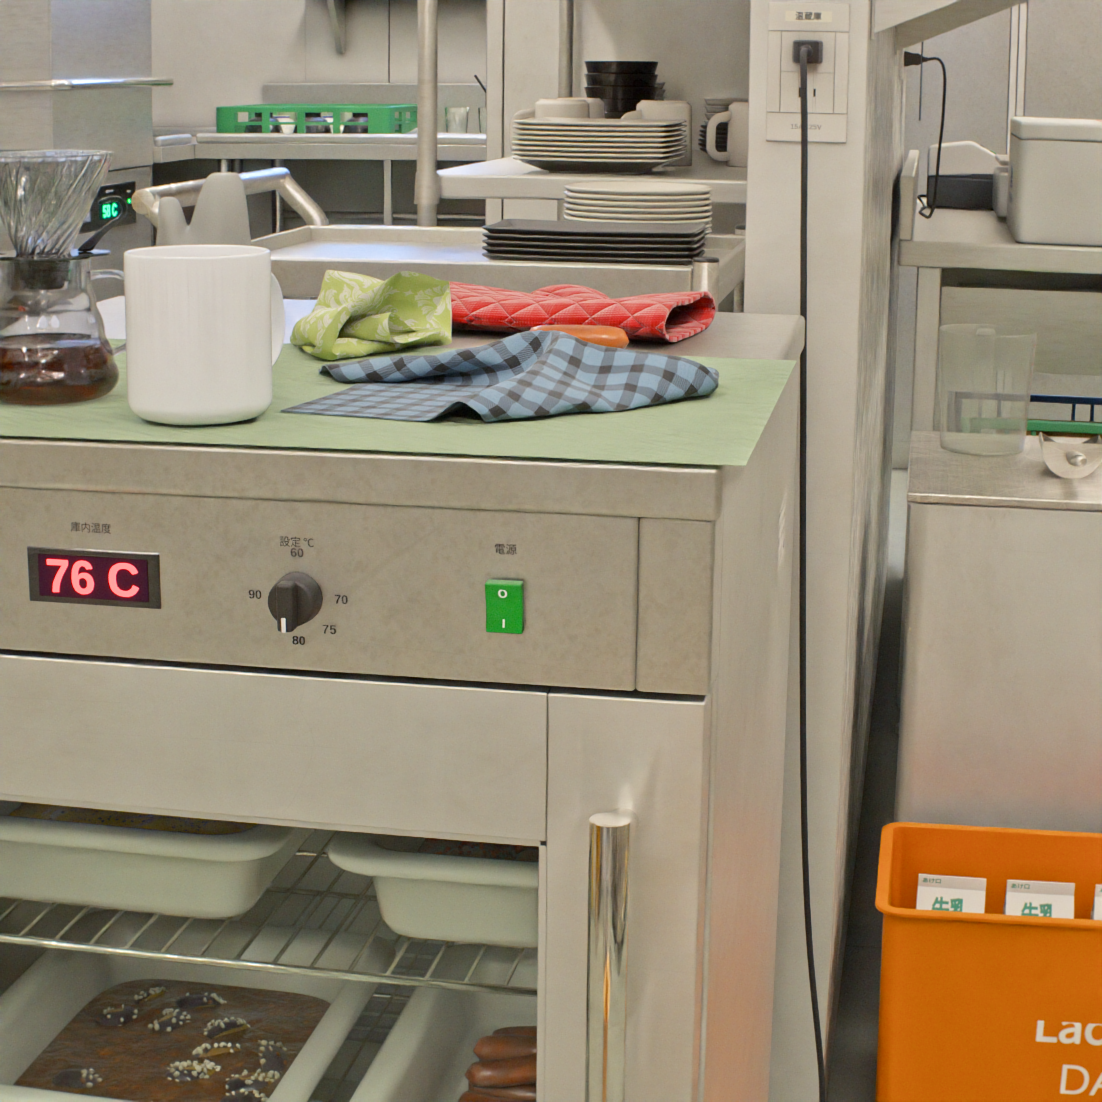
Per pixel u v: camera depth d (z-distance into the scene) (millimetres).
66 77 4732
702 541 1069
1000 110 5272
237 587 1121
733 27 3402
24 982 1490
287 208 6185
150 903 1292
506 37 3472
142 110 5217
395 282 1426
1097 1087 1955
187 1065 1452
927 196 3909
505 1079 1425
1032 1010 1951
